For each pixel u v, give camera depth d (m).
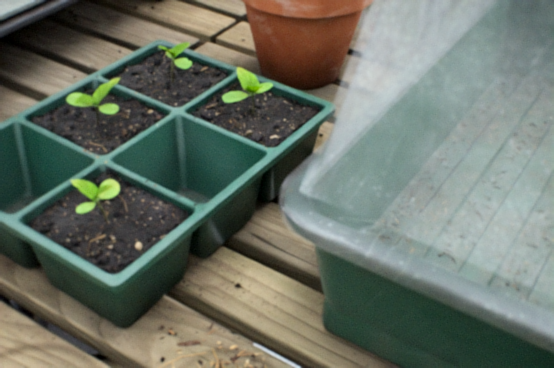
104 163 0.461
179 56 0.589
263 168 0.466
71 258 0.393
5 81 0.659
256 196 0.495
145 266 0.394
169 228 0.421
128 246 0.406
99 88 0.499
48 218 0.430
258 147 0.481
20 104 0.620
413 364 0.399
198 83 0.554
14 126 0.498
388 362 0.416
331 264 0.378
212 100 0.534
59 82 0.651
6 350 0.414
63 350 0.416
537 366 0.338
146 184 0.447
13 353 0.413
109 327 0.430
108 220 0.428
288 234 0.500
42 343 0.419
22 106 0.617
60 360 0.410
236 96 0.512
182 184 0.536
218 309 0.446
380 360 0.417
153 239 0.416
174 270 0.441
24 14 0.613
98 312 0.432
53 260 0.421
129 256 0.402
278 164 0.499
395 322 0.380
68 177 0.491
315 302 0.451
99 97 0.495
